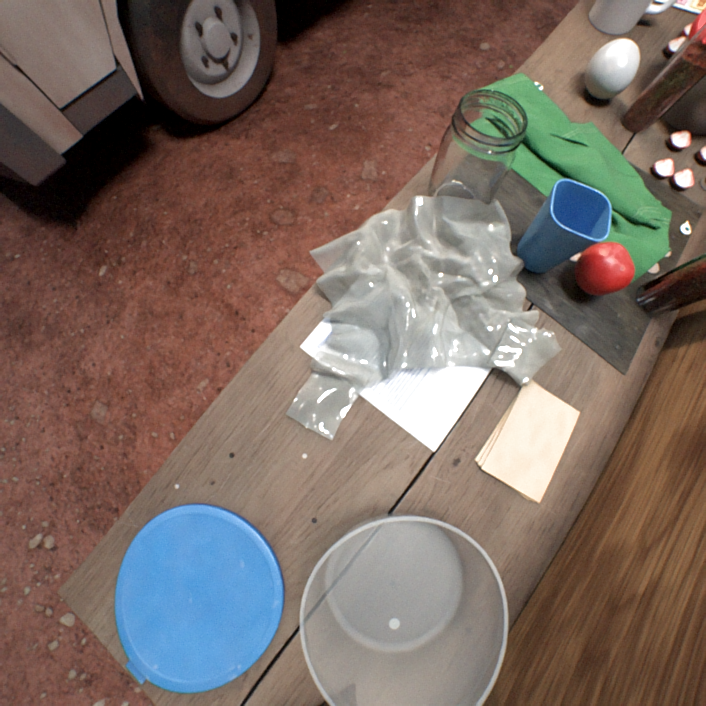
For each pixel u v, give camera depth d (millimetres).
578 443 339
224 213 1264
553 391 353
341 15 1609
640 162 440
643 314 376
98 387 1088
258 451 333
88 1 766
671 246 402
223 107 1277
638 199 406
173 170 1320
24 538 962
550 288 381
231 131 1379
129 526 310
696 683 174
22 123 793
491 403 349
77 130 903
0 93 744
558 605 266
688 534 216
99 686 872
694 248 405
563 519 319
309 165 1331
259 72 1297
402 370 356
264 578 295
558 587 279
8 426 1047
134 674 276
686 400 289
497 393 351
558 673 229
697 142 452
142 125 1389
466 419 344
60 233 1239
